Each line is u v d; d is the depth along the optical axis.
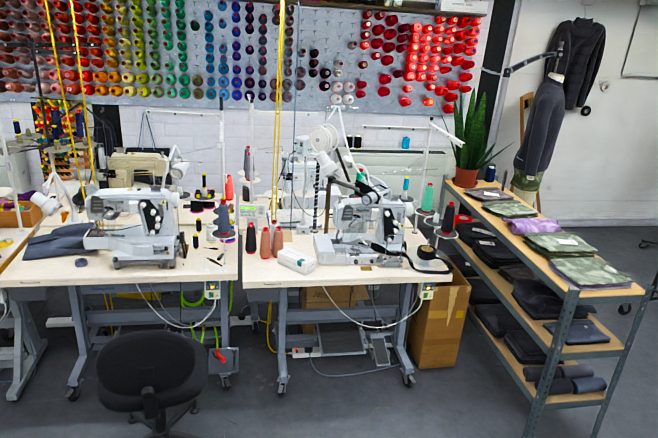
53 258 2.383
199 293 3.247
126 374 1.788
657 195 5.125
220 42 3.806
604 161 4.843
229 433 2.433
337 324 2.935
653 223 5.302
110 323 2.704
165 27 3.612
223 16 3.734
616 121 4.682
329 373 2.873
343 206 2.464
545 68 4.285
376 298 3.637
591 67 4.278
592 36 4.192
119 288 2.615
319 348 3.020
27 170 3.945
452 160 4.361
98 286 2.589
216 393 2.669
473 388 2.840
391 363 2.986
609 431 2.613
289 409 2.601
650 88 4.599
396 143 4.419
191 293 3.235
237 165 4.252
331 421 2.546
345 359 2.994
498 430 2.567
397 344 2.913
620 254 4.608
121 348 1.757
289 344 2.912
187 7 3.688
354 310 2.868
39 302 3.310
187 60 3.818
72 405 2.527
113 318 2.707
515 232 2.652
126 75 3.668
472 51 4.047
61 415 2.464
